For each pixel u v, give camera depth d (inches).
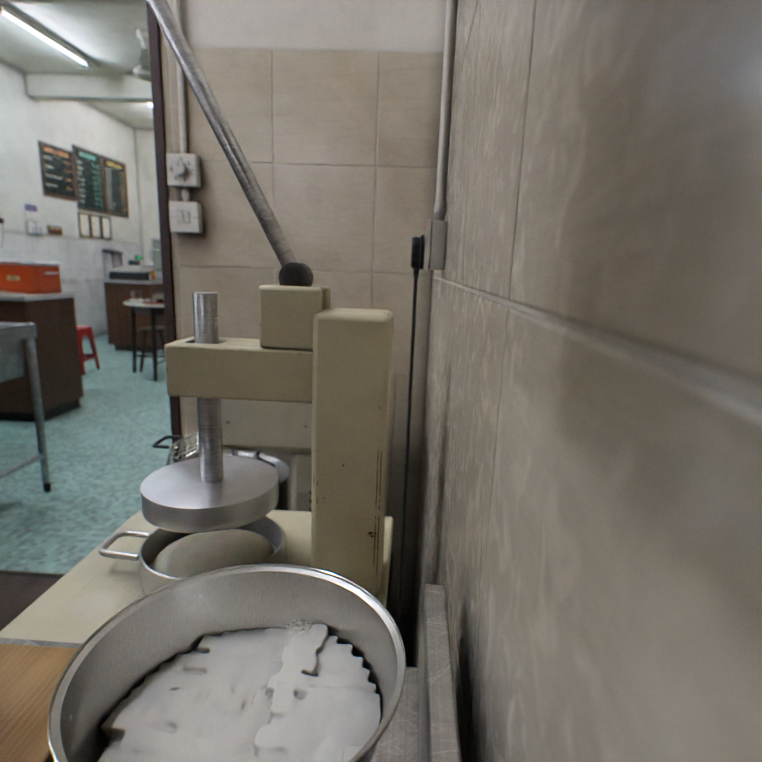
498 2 15.25
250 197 25.90
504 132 12.97
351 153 58.58
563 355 7.04
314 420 26.78
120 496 103.68
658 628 4.11
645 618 4.34
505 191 12.39
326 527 28.06
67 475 112.61
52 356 149.42
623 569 4.81
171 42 24.51
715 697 3.34
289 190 59.86
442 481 28.27
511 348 10.71
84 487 107.08
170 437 56.38
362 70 56.59
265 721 12.73
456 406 22.25
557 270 7.54
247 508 27.51
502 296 12.14
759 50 3.22
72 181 283.13
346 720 12.41
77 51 216.12
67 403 158.25
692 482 3.73
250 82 57.48
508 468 10.40
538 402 8.26
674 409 4.03
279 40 56.57
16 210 245.16
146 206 352.43
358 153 58.53
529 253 9.46
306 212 60.31
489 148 15.66
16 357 95.27
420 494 64.37
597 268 5.89
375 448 26.88
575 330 6.77
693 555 3.67
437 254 36.20
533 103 9.75
